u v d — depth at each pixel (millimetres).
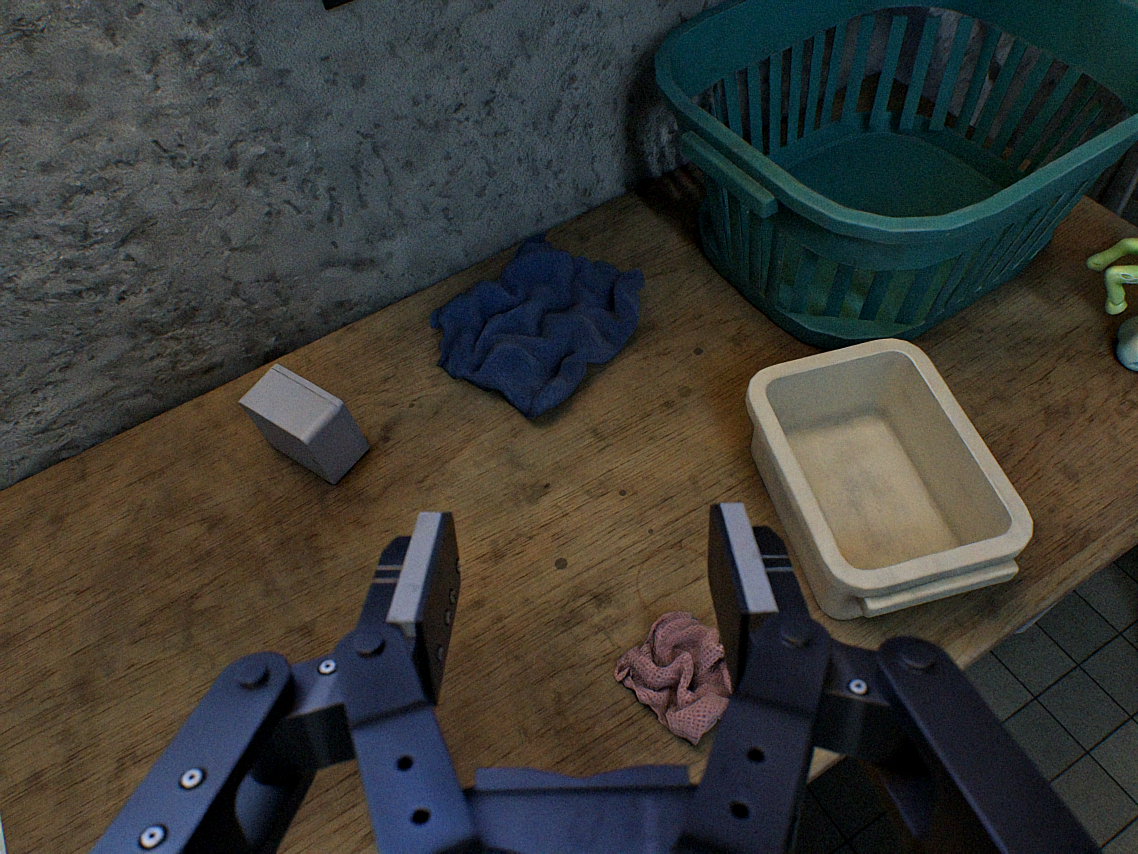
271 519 704
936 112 868
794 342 765
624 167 891
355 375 789
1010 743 114
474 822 108
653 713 582
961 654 587
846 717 131
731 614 152
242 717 124
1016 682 1316
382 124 698
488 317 785
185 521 710
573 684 599
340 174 717
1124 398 698
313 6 603
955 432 594
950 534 634
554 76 759
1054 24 744
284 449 725
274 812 131
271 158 669
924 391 624
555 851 104
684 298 810
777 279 715
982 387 717
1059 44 747
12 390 693
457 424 745
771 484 657
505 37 702
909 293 685
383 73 668
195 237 681
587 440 722
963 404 709
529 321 768
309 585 664
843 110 889
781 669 128
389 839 100
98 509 725
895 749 131
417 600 148
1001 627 595
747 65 790
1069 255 797
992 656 1342
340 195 731
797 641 132
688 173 919
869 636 600
